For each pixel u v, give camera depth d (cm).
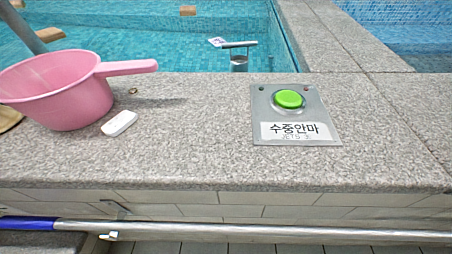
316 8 79.8
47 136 31.9
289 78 43.4
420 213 41.4
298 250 74.1
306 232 38.2
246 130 32.5
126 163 28.1
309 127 32.3
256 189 27.5
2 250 58.4
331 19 70.4
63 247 58.8
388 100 38.4
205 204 39.4
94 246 67.2
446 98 38.1
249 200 37.0
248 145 30.3
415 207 38.4
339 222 48.5
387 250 73.9
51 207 43.0
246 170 27.2
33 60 32.9
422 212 40.9
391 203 36.8
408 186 25.9
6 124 32.5
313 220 47.5
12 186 28.4
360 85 41.4
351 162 28.0
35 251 58.1
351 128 32.6
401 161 28.0
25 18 93.7
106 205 39.8
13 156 29.1
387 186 26.0
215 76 44.2
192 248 74.8
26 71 32.4
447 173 26.7
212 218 47.8
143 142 30.8
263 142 30.2
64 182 26.9
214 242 75.8
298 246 75.1
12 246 59.1
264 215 44.8
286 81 42.6
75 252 58.3
